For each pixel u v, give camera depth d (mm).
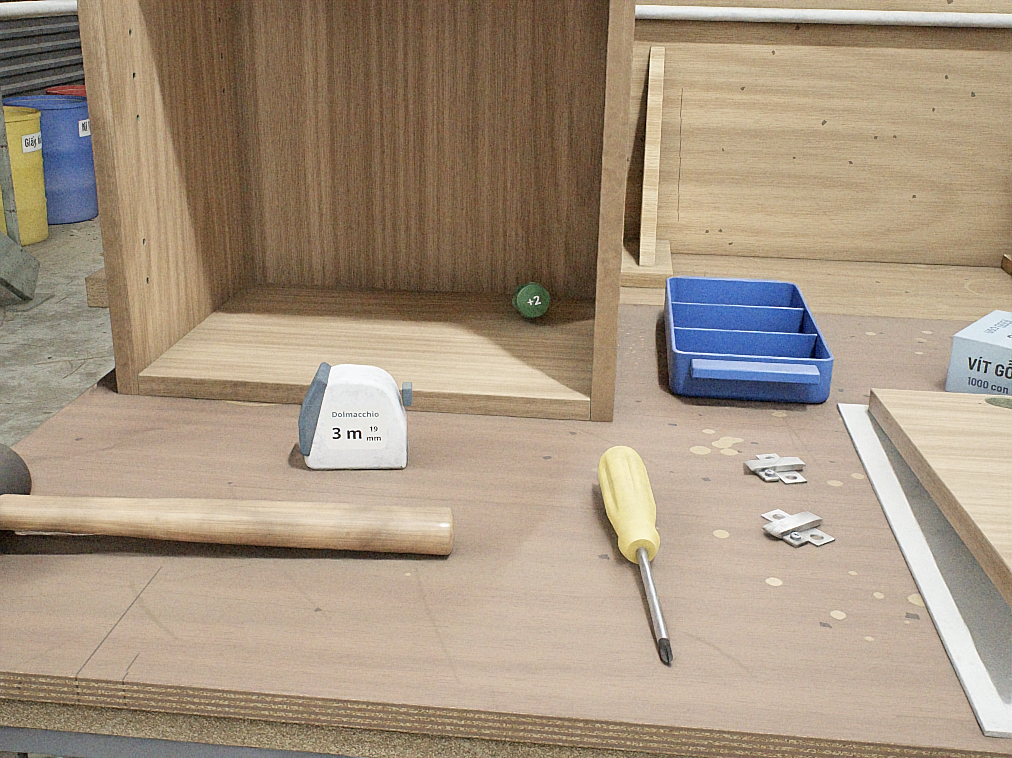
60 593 635
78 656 578
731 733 534
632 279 1327
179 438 840
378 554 683
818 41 1379
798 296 1102
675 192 1459
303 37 1089
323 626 608
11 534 698
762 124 1419
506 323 1061
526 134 1098
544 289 1046
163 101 937
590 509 744
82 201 5049
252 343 993
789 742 532
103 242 879
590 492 768
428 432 860
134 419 873
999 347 924
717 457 826
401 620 615
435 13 1068
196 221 1024
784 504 756
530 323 1062
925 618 627
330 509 674
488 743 553
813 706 551
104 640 592
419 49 1081
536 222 1126
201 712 562
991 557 600
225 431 854
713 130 1428
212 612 619
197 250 1030
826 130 1413
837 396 948
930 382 984
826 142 1418
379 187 1131
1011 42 1357
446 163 1115
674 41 1397
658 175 1370
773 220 1458
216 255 1079
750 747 535
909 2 1354
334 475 786
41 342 3510
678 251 1484
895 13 1343
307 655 583
